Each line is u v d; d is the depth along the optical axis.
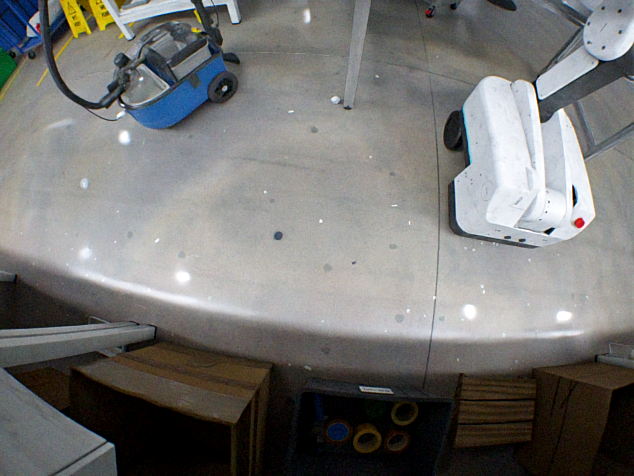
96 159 1.060
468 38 1.271
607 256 0.936
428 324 0.888
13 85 1.342
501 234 0.798
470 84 1.158
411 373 0.848
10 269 0.922
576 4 0.318
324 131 1.065
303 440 0.789
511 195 0.625
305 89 1.123
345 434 0.752
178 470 0.593
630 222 0.984
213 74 0.936
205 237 0.963
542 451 0.595
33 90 1.271
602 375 0.567
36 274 0.920
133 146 1.068
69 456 0.147
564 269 0.925
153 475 0.528
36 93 1.254
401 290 0.918
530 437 0.641
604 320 0.857
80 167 1.053
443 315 0.895
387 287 0.921
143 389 0.431
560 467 0.479
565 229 0.671
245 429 0.459
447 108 1.108
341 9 1.303
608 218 0.988
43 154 1.091
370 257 0.945
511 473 0.711
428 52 1.209
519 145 0.639
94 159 1.060
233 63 1.177
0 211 1.009
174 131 1.079
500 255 0.944
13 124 1.192
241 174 1.021
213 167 1.030
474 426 0.685
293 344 0.877
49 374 0.738
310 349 0.873
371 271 0.934
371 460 0.738
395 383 0.841
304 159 1.034
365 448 0.744
